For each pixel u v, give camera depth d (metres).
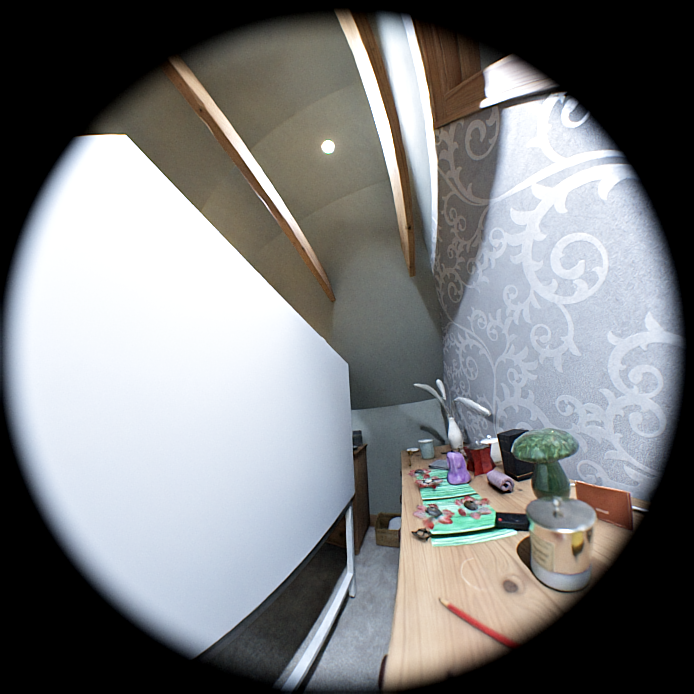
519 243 0.176
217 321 0.221
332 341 1.226
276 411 0.321
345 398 0.805
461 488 0.260
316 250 0.926
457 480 0.290
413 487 0.354
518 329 0.276
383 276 0.904
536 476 0.109
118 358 0.065
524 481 0.151
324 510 0.338
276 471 0.255
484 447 0.323
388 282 0.913
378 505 0.924
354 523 0.646
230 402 0.217
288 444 0.321
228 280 0.251
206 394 0.177
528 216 0.116
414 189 0.504
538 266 0.152
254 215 0.731
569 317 0.109
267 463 0.243
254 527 0.145
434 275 0.791
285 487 0.256
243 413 0.236
